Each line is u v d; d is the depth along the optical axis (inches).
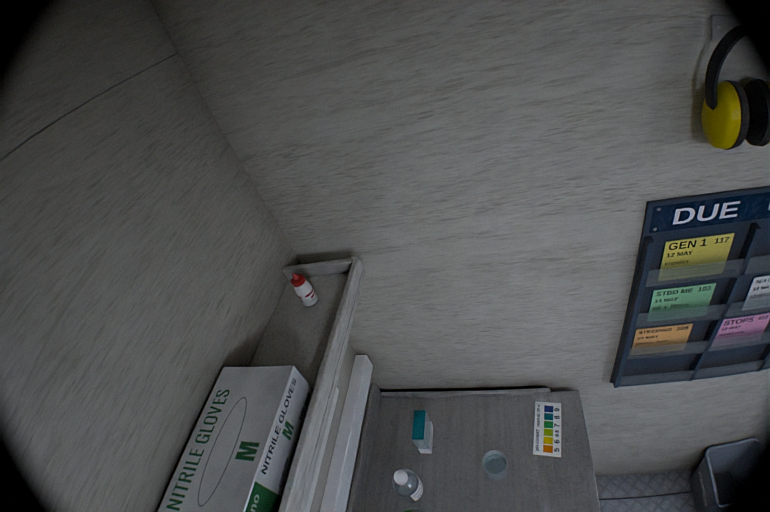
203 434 18.17
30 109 12.89
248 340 24.89
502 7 17.62
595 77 19.13
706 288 27.47
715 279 25.87
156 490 16.42
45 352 12.83
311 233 30.15
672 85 18.55
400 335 38.22
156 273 18.61
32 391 12.04
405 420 42.97
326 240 30.45
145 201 18.42
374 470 39.60
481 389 43.50
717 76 15.87
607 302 30.73
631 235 25.77
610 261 27.68
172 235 19.91
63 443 12.77
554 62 19.01
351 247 30.59
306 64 21.02
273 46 20.51
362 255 31.04
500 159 23.42
